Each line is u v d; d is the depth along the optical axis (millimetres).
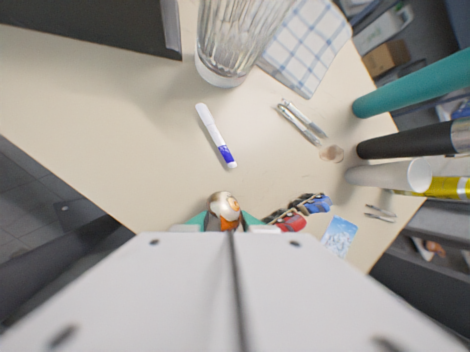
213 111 207
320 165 276
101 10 129
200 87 201
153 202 181
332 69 288
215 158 208
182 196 193
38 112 147
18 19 134
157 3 125
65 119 154
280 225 200
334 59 289
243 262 65
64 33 148
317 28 258
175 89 190
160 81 184
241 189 221
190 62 197
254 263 64
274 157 241
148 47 168
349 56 304
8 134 140
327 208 209
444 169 2102
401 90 235
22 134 143
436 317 891
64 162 153
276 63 234
